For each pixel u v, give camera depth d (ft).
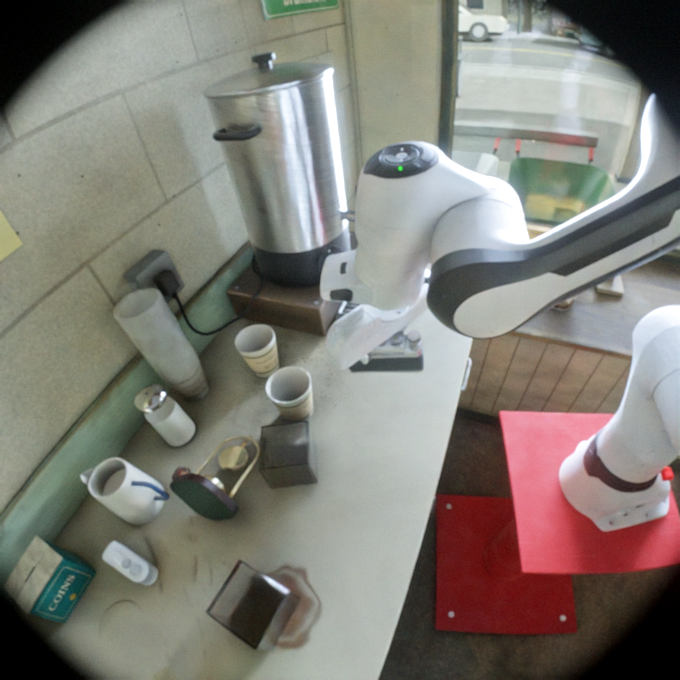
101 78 1.546
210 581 1.633
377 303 1.435
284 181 2.043
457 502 4.474
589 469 1.908
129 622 1.522
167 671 1.370
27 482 1.657
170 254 2.286
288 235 2.305
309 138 1.924
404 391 2.247
